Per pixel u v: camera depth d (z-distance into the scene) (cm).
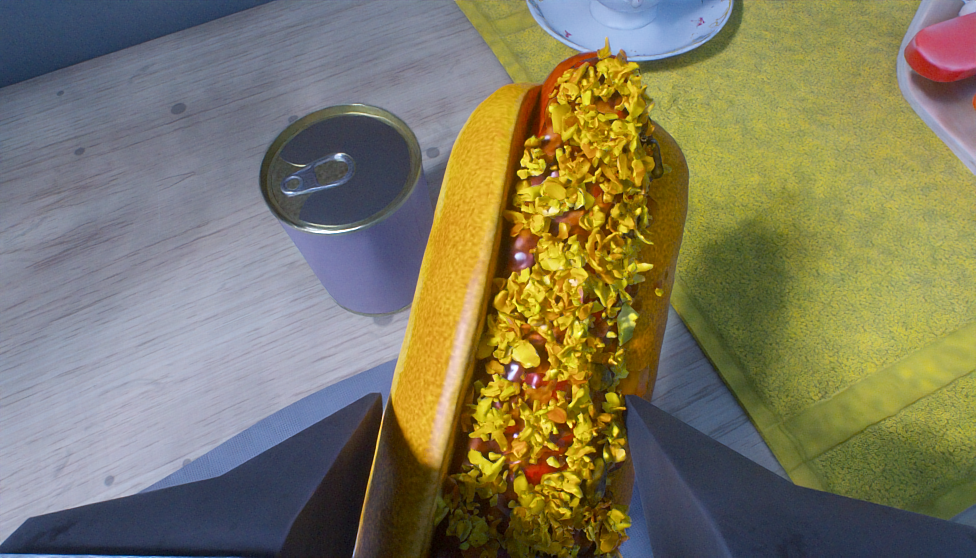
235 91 40.3
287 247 33.7
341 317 31.4
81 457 28.3
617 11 39.1
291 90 40.0
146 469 27.9
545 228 11.6
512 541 11.0
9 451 28.6
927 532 7.2
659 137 13.6
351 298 29.4
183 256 33.8
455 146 13.4
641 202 12.6
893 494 25.5
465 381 11.1
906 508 25.2
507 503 11.2
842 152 34.7
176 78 41.2
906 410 27.2
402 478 11.1
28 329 31.9
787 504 7.9
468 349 10.9
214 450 28.0
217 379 30.0
